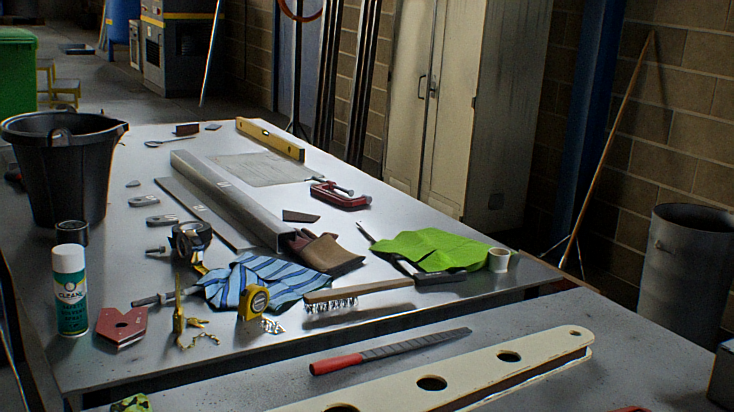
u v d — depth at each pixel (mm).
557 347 1569
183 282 1859
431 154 4720
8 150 2701
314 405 1319
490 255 2032
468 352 1620
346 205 2451
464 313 1943
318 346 1723
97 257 1969
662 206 3597
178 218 2274
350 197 2564
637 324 1795
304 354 1708
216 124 3404
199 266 1939
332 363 1500
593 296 1929
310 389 1449
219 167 2802
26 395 2527
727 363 1456
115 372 1463
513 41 4316
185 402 1383
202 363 1526
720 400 1479
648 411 1401
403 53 4852
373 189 2664
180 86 8213
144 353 1535
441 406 1364
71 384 1415
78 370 1462
